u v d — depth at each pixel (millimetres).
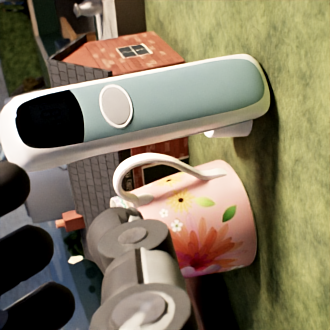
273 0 265
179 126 269
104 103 259
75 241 1240
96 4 529
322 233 273
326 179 257
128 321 97
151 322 95
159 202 353
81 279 1559
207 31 358
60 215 1400
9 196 146
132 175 460
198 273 366
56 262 1625
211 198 353
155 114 264
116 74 403
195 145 443
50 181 1352
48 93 258
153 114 264
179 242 346
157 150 455
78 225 515
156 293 103
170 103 266
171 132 270
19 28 2245
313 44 240
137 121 261
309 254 293
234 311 448
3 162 150
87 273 1578
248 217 353
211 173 363
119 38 471
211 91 273
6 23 2248
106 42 465
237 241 354
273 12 268
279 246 328
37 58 2215
